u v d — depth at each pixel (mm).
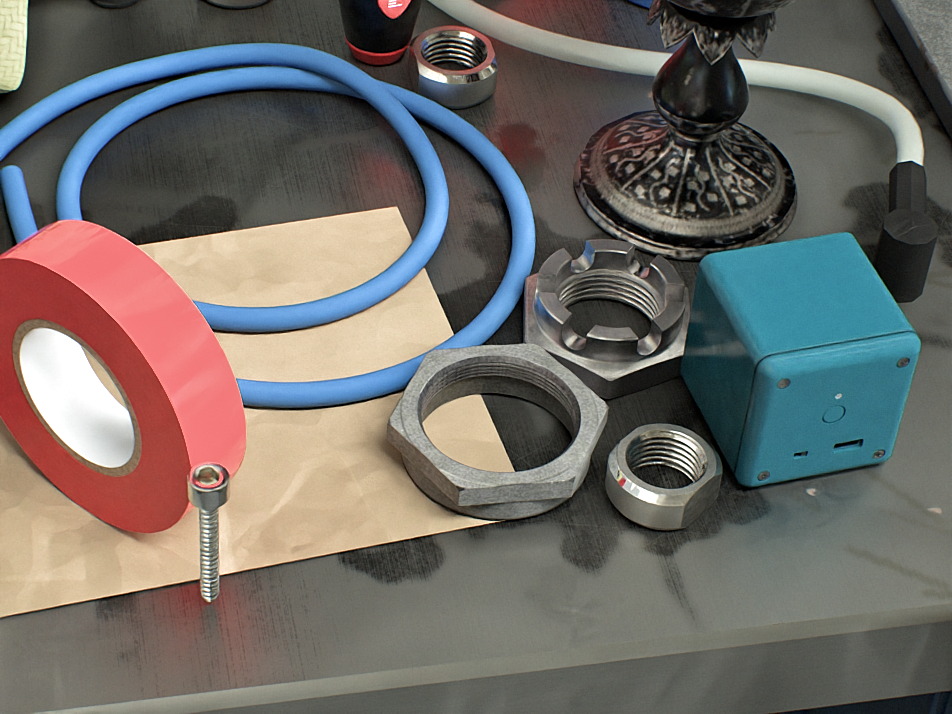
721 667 566
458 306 641
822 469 596
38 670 538
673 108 652
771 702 580
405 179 680
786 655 568
